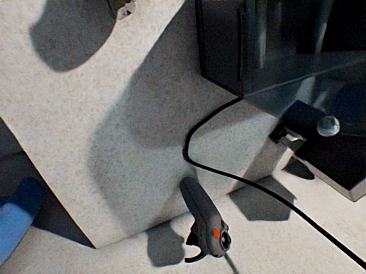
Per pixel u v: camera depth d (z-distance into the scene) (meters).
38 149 0.268
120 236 0.414
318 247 0.358
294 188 0.477
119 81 0.267
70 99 0.255
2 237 0.375
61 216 0.492
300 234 0.382
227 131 0.387
